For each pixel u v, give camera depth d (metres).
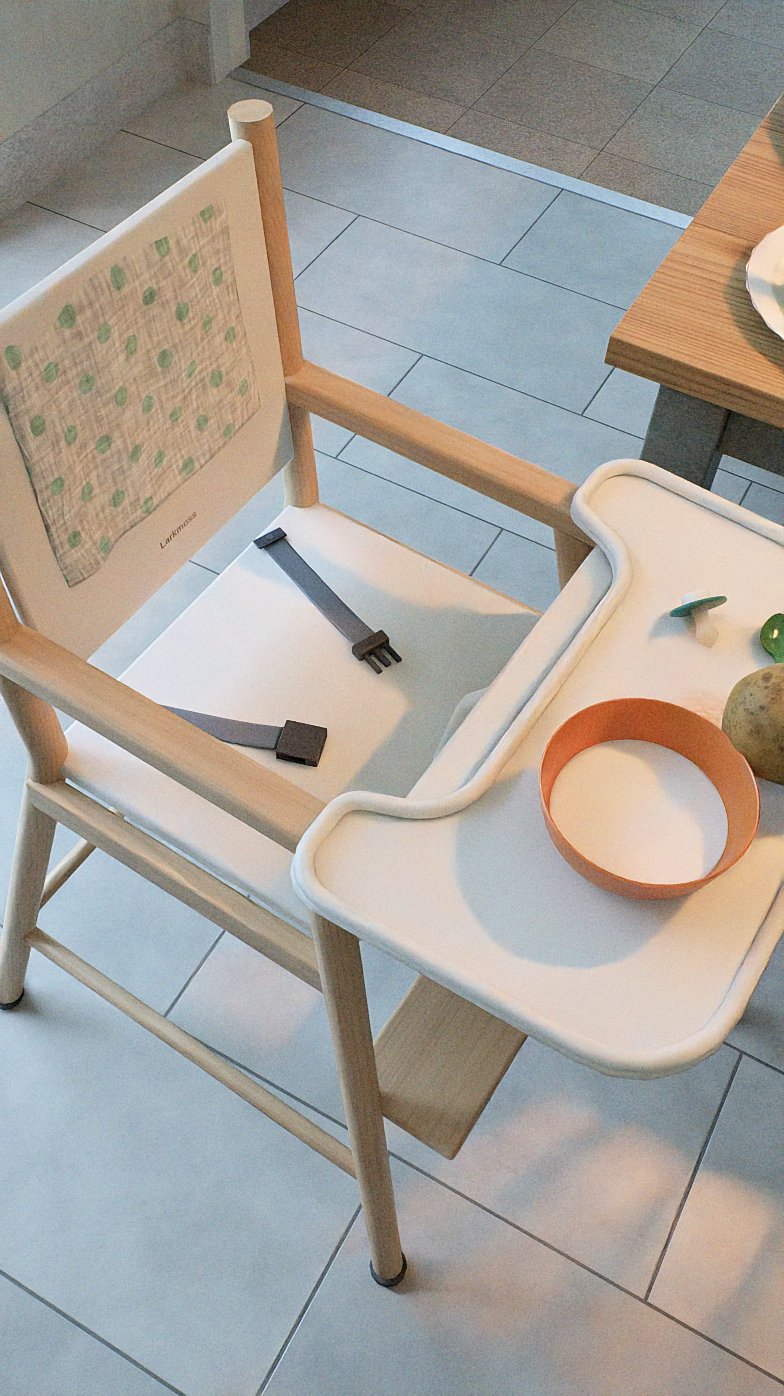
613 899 0.716
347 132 2.476
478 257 2.244
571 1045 0.655
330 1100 1.338
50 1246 1.242
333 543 1.085
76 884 1.479
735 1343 1.211
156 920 1.455
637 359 0.949
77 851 1.273
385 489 1.888
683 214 2.340
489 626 1.035
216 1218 1.263
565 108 2.557
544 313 2.154
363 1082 0.950
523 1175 1.298
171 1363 1.185
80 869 1.491
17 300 0.718
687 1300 1.232
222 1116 1.324
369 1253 1.248
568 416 1.999
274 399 0.980
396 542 1.118
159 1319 1.207
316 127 2.483
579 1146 1.318
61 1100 1.328
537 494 0.921
